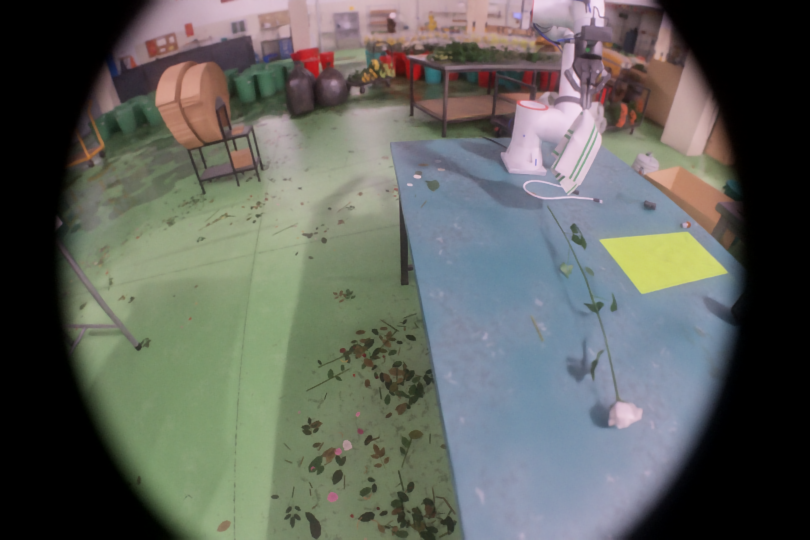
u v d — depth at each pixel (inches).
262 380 52.42
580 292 25.58
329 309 65.09
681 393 17.43
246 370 53.82
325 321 62.72
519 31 422.90
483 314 24.37
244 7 395.13
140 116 215.35
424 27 396.76
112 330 59.06
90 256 81.25
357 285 70.19
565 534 12.58
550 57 146.31
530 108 37.39
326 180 108.82
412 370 54.10
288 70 231.05
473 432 17.51
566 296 25.33
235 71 266.42
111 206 107.14
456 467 16.00
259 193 104.37
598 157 48.29
